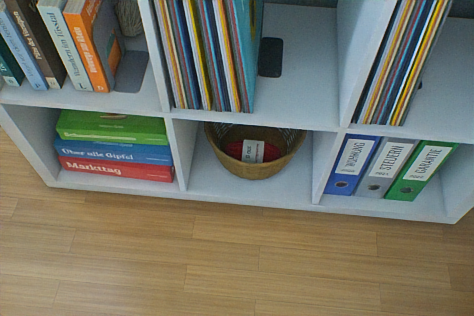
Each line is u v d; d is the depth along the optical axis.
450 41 1.005
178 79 0.816
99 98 0.903
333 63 0.964
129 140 1.100
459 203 1.096
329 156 0.970
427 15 0.642
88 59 0.825
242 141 1.190
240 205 1.215
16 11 0.743
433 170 1.041
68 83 0.923
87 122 1.083
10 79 0.898
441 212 1.171
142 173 1.171
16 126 0.981
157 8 0.679
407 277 1.117
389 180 1.100
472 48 0.994
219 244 1.156
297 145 1.110
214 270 1.119
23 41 0.803
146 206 1.209
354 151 1.003
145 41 0.989
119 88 0.916
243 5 0.738
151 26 0.695
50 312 1.060
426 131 0.873
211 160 1.244
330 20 1.035
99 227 1.175
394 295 1.093
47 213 1.194
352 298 1.088
